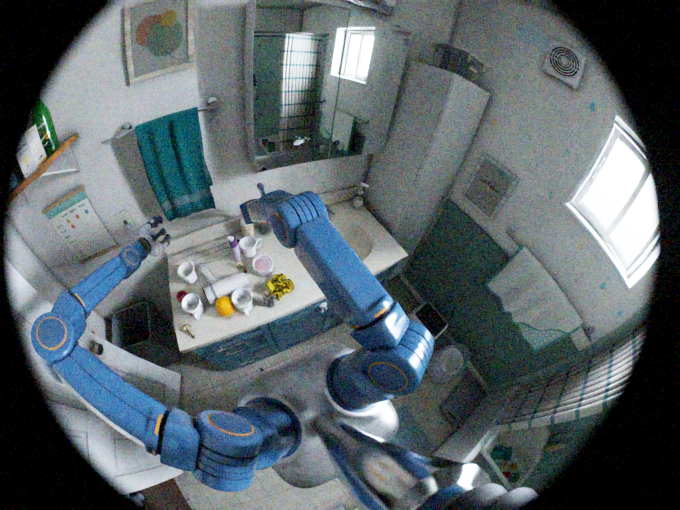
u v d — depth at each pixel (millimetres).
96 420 293
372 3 508
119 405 135
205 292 761
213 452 165
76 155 364
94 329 727
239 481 156
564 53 281
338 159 1142
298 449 309
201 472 143
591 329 508
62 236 456
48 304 265
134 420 135
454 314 1522
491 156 938
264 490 725
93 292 242
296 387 418
